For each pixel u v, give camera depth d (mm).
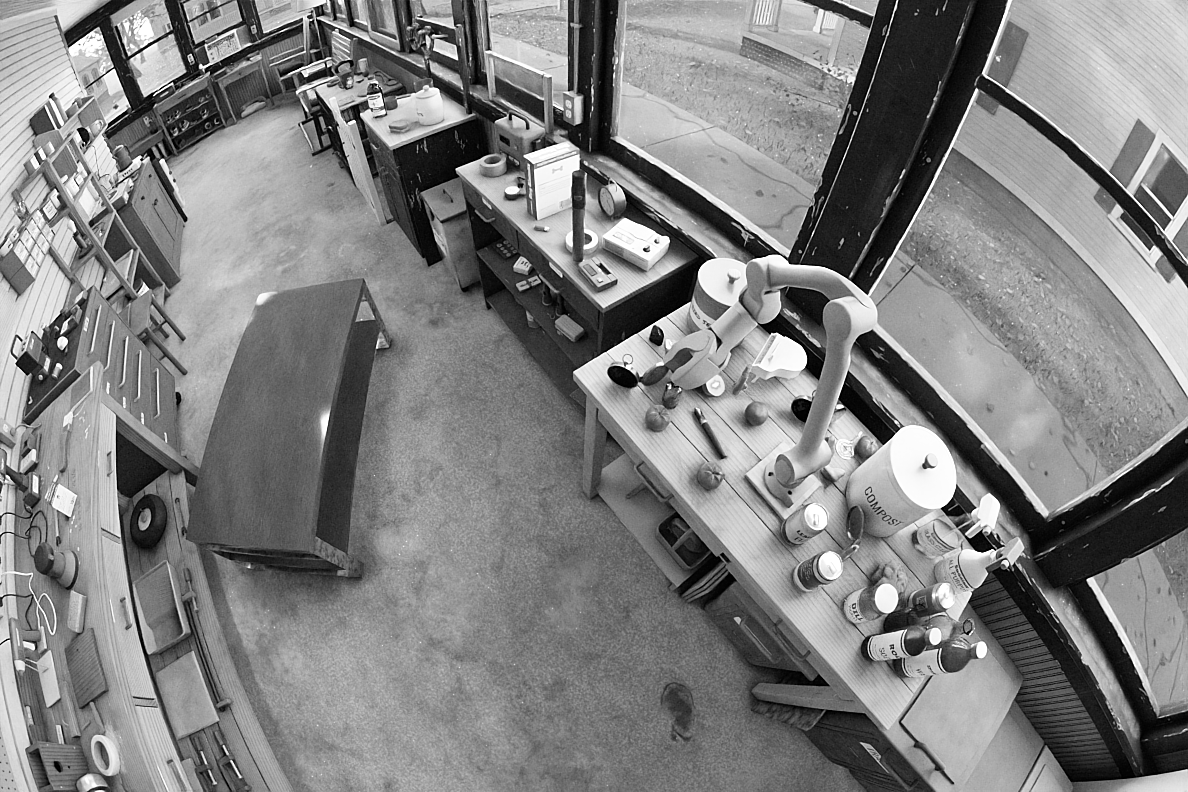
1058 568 655
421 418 1990
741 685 1379
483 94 1947
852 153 795
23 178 976
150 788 389
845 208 886
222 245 2770
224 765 868
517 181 1604
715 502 944
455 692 1356
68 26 1661
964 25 435
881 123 698
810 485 922
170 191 2730
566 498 1804
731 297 1051
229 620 1386
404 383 2092
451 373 2130
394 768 1158
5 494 640
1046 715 691
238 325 2298
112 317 1397
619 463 1766
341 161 3250
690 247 1339
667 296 1461
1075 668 583
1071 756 550
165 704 930
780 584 838
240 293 2456
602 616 1543
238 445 1392
